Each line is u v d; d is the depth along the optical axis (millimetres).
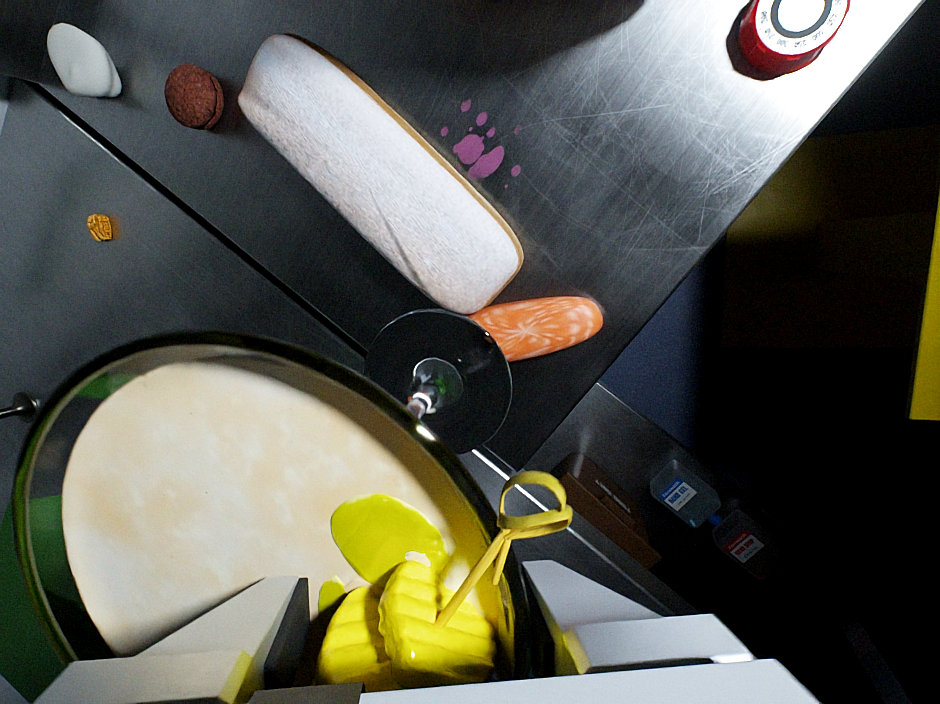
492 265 408
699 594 1190
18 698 701
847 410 1195
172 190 533
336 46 449
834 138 1083
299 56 412
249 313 552
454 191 399
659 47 378
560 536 499
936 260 500
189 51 493
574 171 413
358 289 494
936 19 1005
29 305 650
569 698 57
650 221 405
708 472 1125
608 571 492
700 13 366
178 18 489
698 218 394
